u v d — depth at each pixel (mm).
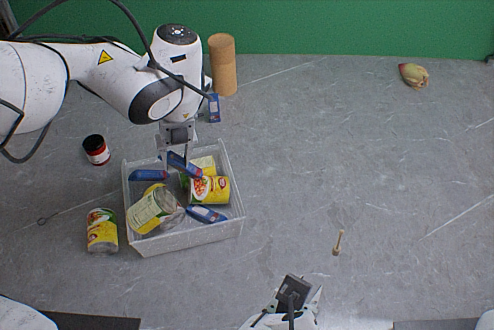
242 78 1485
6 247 1058
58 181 1202
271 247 1051
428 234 1059
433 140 1274
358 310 936
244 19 1464
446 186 1157
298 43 1534
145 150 1274
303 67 1520
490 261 998
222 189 1084
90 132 1331
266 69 1516
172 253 1046
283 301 615
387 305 940
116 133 1324
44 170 1231
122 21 1479
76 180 1204
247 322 593
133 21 580
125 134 1320
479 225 1069
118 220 1112
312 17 1448
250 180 1191
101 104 1417
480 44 1489
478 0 1351
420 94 1415
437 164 1211
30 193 1175
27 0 1407
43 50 486
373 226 1081
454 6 1377
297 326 562
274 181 1186
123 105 649
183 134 832
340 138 1287
